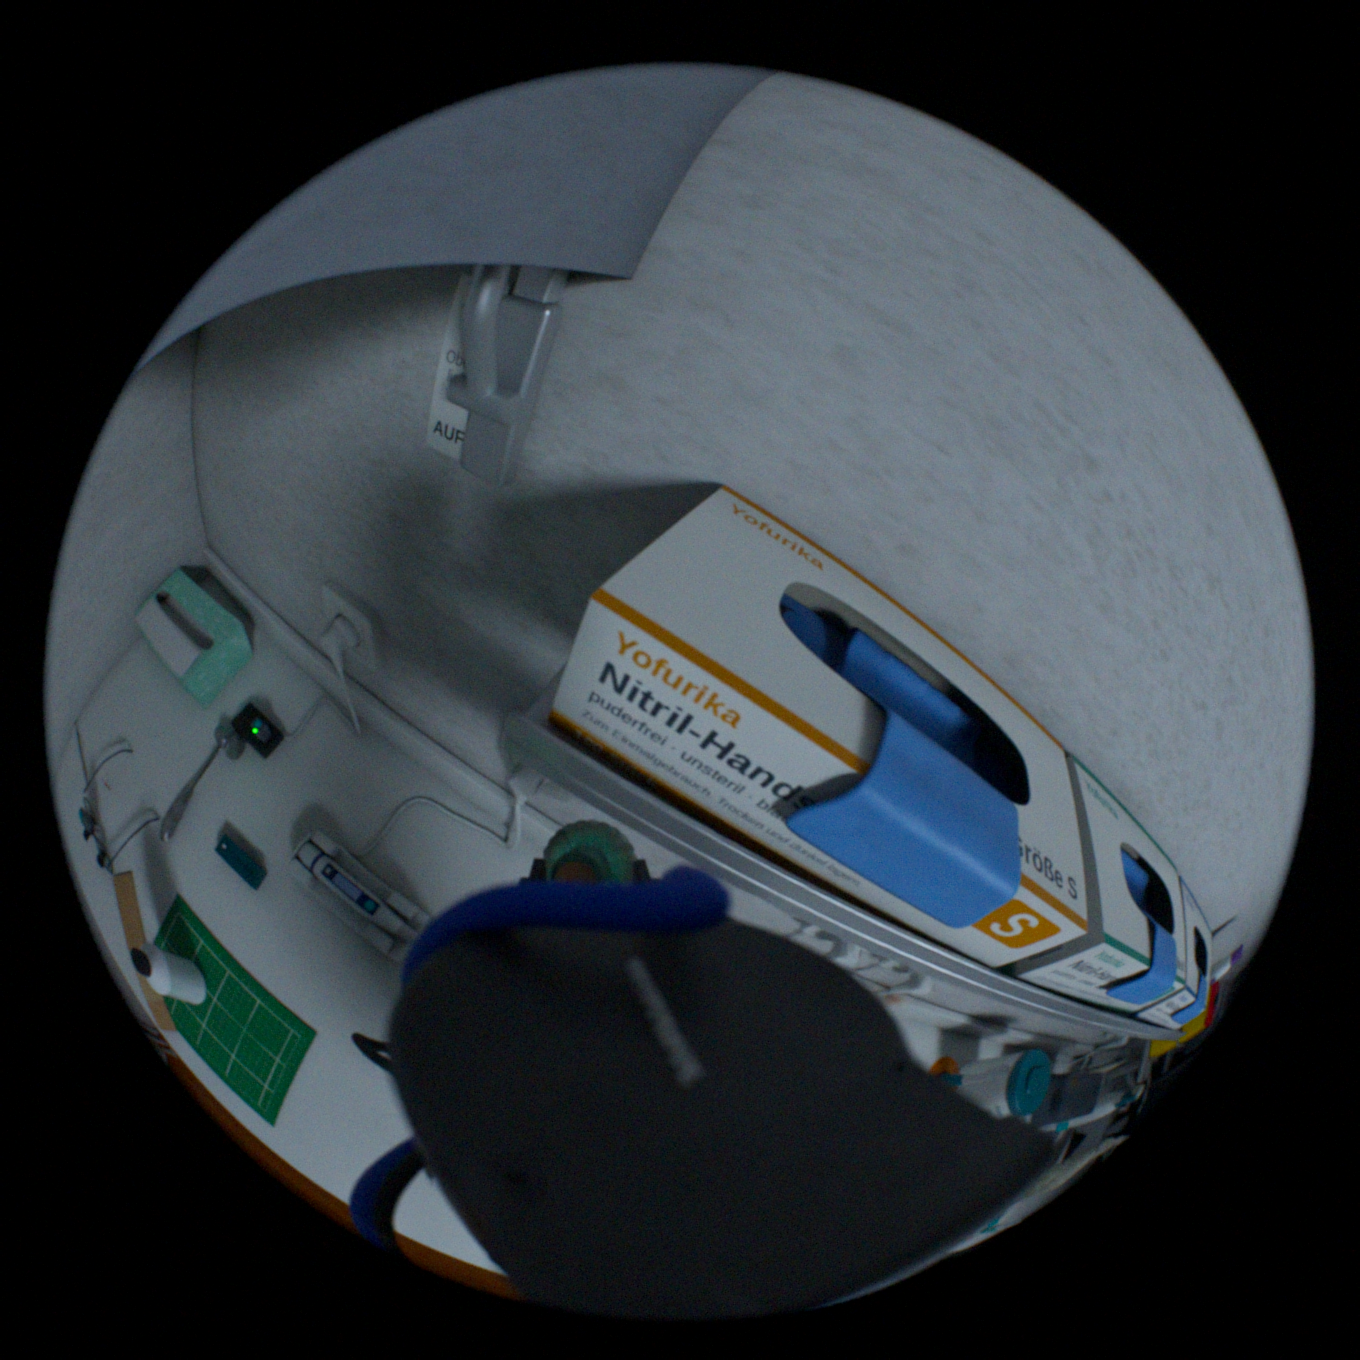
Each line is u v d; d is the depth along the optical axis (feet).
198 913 0.987
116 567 0.974
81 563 0.637
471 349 0.538
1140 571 0.504
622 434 0.720
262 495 1.182
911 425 0.554
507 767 1.596
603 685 0.498
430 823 1.688
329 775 1.595
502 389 0.638
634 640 0.442
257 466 1.095
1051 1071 1.857
